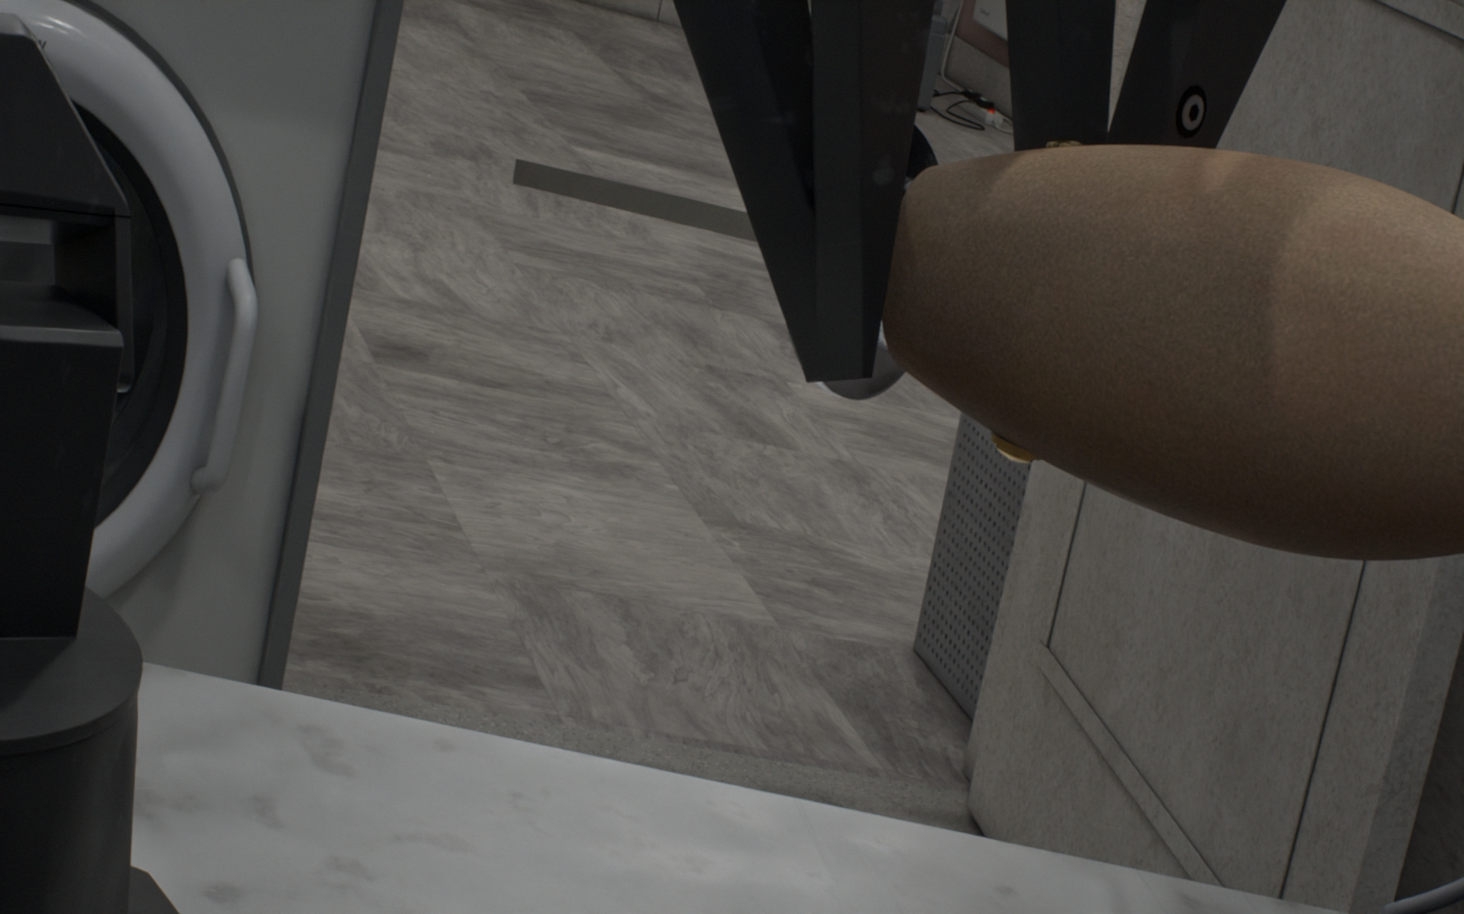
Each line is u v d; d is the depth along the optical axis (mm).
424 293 4899
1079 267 346
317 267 2366
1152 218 343
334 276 2353
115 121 2246
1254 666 2641
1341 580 2497
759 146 354
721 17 352
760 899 848
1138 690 2897
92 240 639
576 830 856
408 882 790
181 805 794
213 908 742
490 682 3295
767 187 354
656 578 3824
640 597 3732
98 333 620
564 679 3373
